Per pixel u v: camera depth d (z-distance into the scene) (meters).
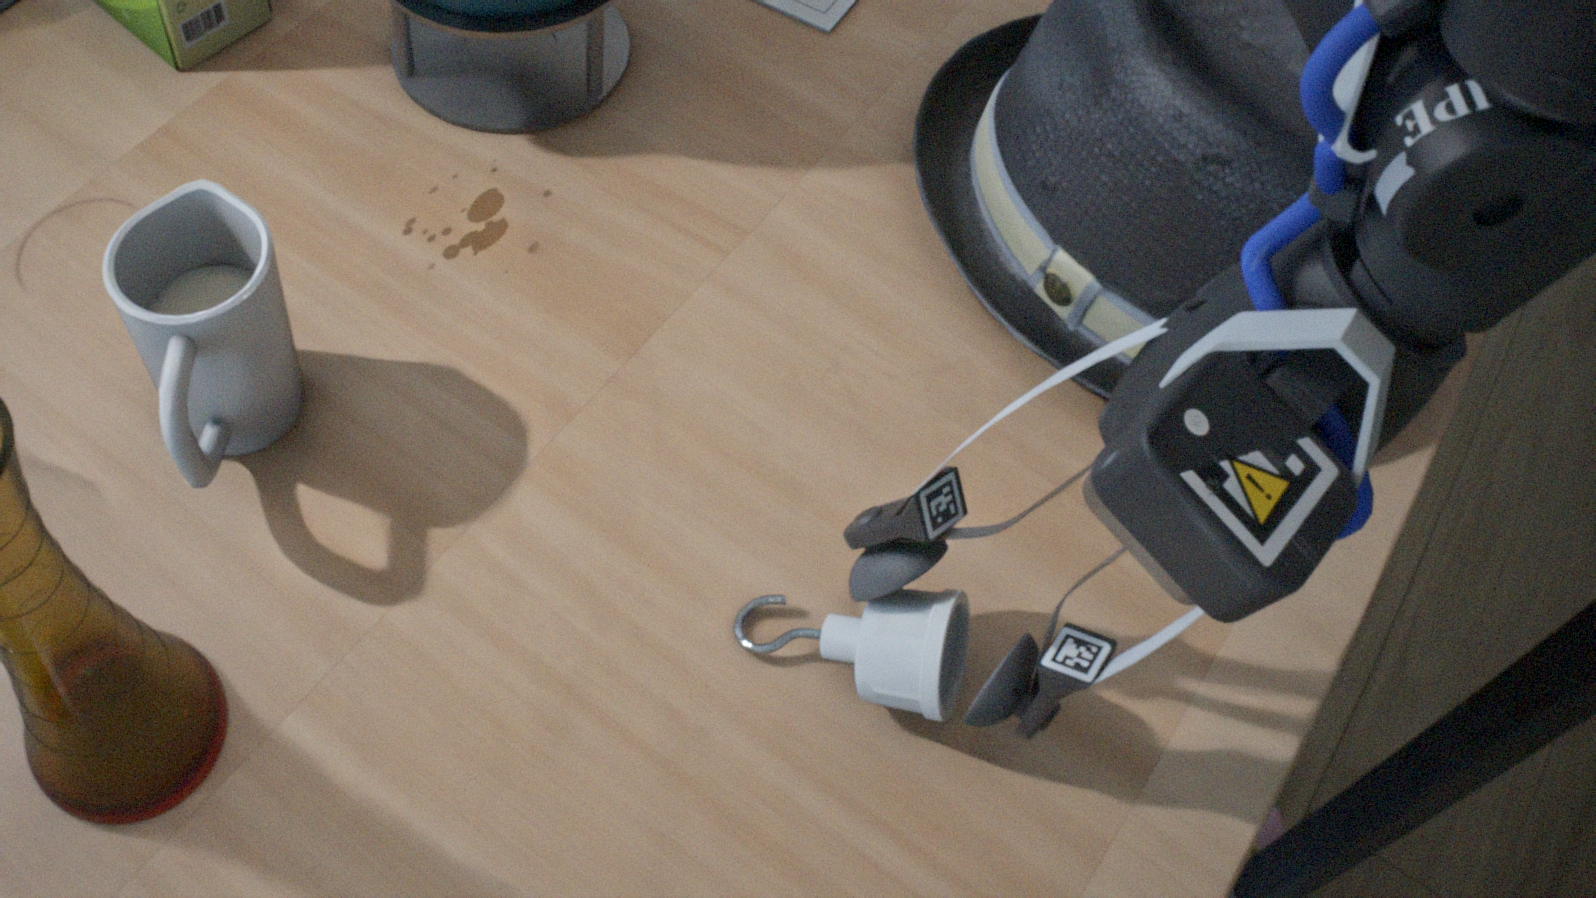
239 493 0.572
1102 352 0.412
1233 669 0.531
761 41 0.739
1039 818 0.496
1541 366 1.549
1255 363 0.357
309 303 0.630
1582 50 0.251
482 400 0.601
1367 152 0.306
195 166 0.679
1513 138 0.276
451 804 0.497
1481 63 0.269
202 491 0.572
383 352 0.615
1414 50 0.299
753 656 0.534
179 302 0.559
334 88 0.712
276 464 0.580
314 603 0.543
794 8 0.752
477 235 0.655
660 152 0.689
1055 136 0.606
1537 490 1.448
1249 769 0.507
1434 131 0.288
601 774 0.505
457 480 0.578
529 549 0.560
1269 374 0.337
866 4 0.759
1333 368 0.333
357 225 0.658
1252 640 0.539
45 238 0.650
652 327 0.626
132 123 0.696
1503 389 1.529
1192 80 0.550
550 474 0.580
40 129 0.693
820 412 0.601
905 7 0.759
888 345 0.623
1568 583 1.379
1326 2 0.331
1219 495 0.311
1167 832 0.493
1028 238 0.630
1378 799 0.848
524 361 0.614
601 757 0.509
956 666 0.518
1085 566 0.558
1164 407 0.319
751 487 0.578
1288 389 0.332
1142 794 0.502
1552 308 1.602
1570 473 1.461
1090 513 0.573
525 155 0.687
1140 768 0.508
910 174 0.684
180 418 0.494
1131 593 0.551
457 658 0.531
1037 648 0.490
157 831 0.487
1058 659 0.465
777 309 0.633
